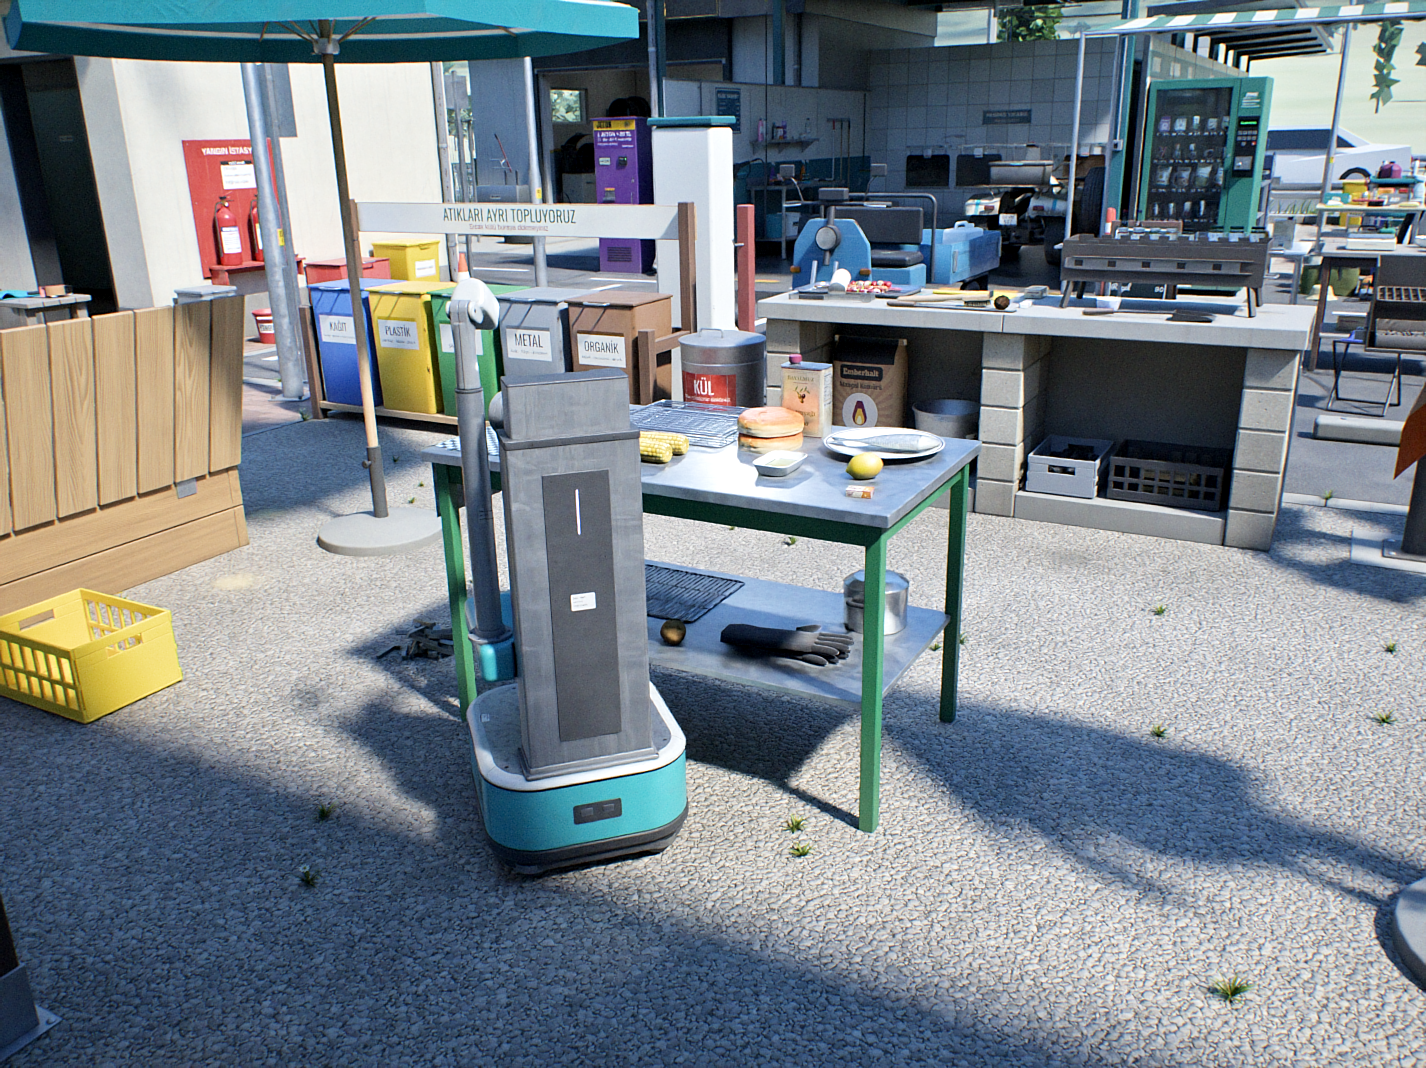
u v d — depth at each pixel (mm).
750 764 2811
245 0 3055
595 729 2311
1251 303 4082
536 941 2206
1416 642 3393
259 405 6809
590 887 2362
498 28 4726
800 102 15055
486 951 2182
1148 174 10292
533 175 11406
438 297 5773
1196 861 2404
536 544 2159
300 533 4551
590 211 5718
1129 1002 2021
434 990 2084
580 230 5778
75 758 2904
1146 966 2106
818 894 2325
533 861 2337
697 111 12825
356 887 2377
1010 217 12712
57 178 11265
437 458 2787
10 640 3121
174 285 8640
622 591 2241
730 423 3004
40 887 2399
